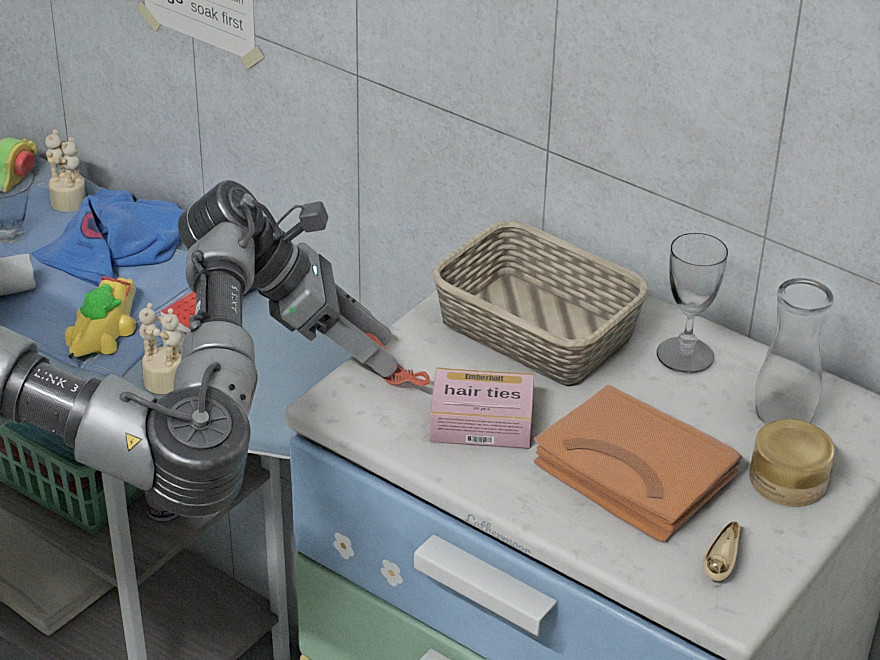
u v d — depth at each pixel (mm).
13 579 2885
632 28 1912
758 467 1781
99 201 2537
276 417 2228
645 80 1936
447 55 2105
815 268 1918
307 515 1955
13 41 2655
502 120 2102
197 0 2338
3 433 2549
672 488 1746
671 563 1709
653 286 2083
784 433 1795
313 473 1906
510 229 2060
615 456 1783
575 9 1948
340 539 1937
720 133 1908
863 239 1859
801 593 1691
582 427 1820
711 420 1886
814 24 1764
